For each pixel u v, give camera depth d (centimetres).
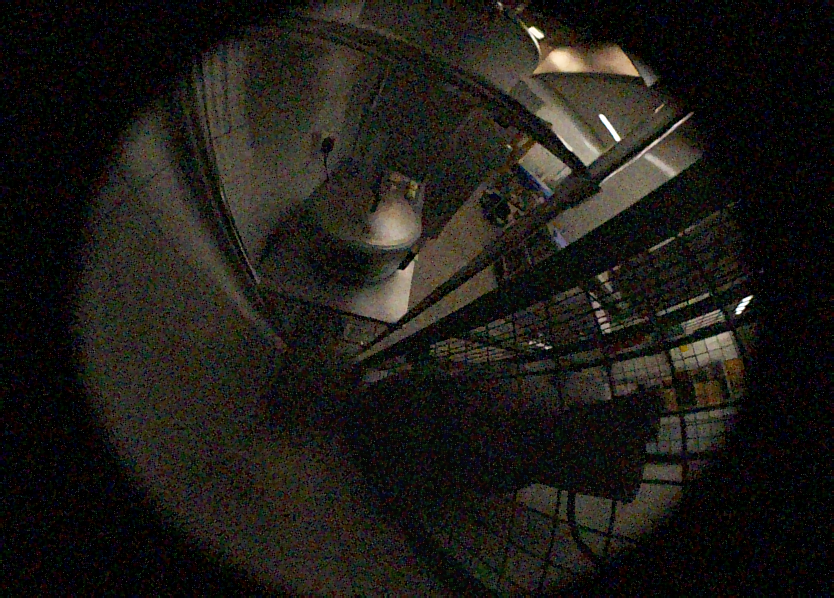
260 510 19.8
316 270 49.1
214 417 32.7
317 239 38.5
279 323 69.0
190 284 21.4
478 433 30.7
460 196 104.6
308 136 36.8
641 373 249.6
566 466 17.9
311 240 41.4
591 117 204.4
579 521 19.1
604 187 152.0
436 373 61.6
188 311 22.2
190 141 10.0
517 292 23.4
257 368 62.4
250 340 51.7
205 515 12.2
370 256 39.6
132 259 10.2
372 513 28.7
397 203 44.0
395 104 60.7
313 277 47.9
